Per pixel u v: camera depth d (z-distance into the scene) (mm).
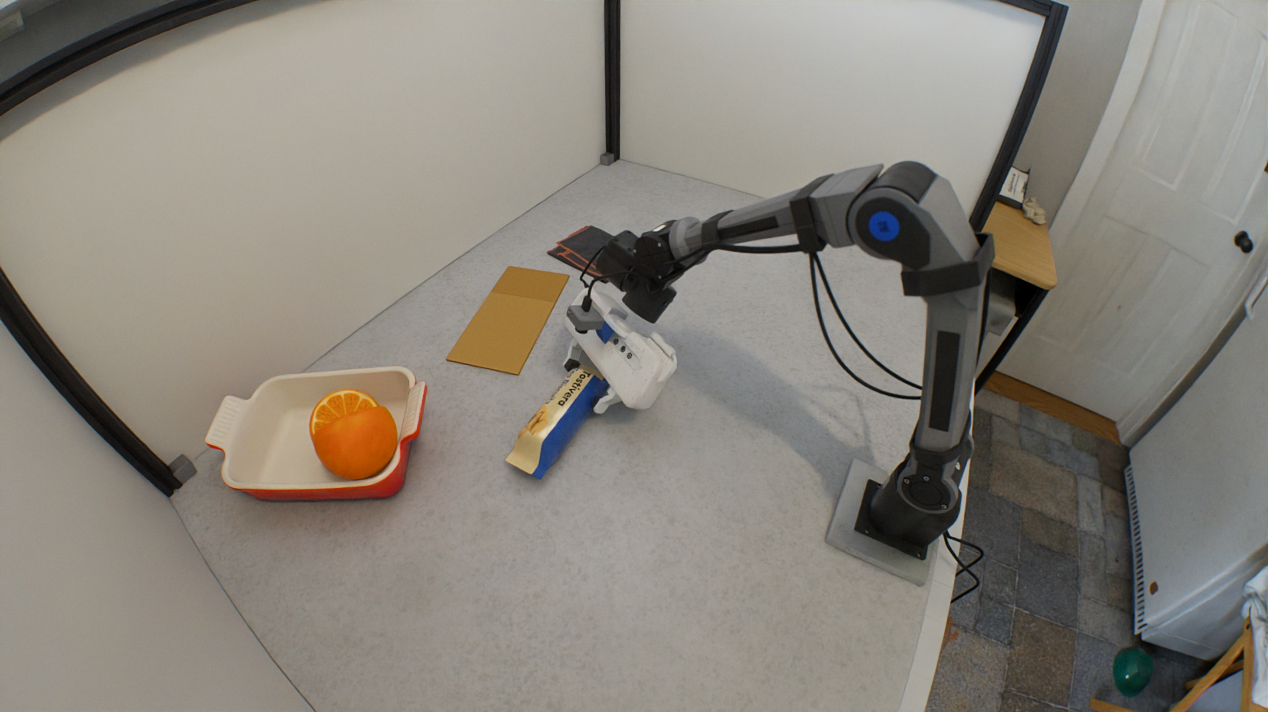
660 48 1054
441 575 499
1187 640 724
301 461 594
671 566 509
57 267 361
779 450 619
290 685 384
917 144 867
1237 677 447
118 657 174
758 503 563
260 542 510
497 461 612
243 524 525
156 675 197
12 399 246
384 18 617
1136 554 1034
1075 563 1103
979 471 1397
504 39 831
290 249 639
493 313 823
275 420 622
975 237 338
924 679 395
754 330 793
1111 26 823
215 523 521
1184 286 1072
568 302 852
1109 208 1148
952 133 813
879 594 469
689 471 600
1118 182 1089
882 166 376
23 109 272
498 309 830
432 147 797
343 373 630
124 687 157
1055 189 1171
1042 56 615
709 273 913
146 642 218
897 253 333
